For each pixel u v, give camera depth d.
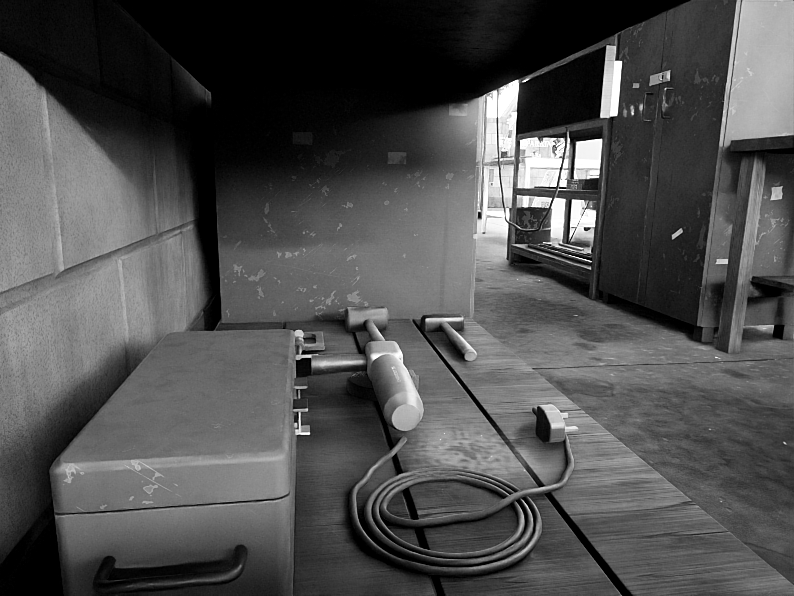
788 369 1.883
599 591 0.524
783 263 2.179
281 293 1.495
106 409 0.537
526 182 5.282
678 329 2.381
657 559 0.570
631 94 2.574
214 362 0.679
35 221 0.595
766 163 1.924
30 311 0.580
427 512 0.644
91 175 0.751
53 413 0.626
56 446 0.632
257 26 1.021
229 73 1.487
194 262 1.452
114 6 0.860
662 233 2.369
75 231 0.694
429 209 1.514
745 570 0.556
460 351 1.206
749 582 0.539
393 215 1.501
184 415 0.527
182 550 0.459
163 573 0.460
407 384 0.836
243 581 0.473
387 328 1.441
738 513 1.050
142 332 0.974
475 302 2.847
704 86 2.108
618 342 2.171
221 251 1.449
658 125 2.386
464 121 1.482
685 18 2.205
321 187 1.457
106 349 0.797
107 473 0.436
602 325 2.427
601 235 2.895
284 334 0.806
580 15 0.922
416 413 0.792
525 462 0.768
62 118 0.663
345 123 1.435
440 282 1.559
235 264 1.461
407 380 0.856
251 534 0.466
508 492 0.677
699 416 1.488
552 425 0.795
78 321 0.701
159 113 1.136
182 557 0.460
